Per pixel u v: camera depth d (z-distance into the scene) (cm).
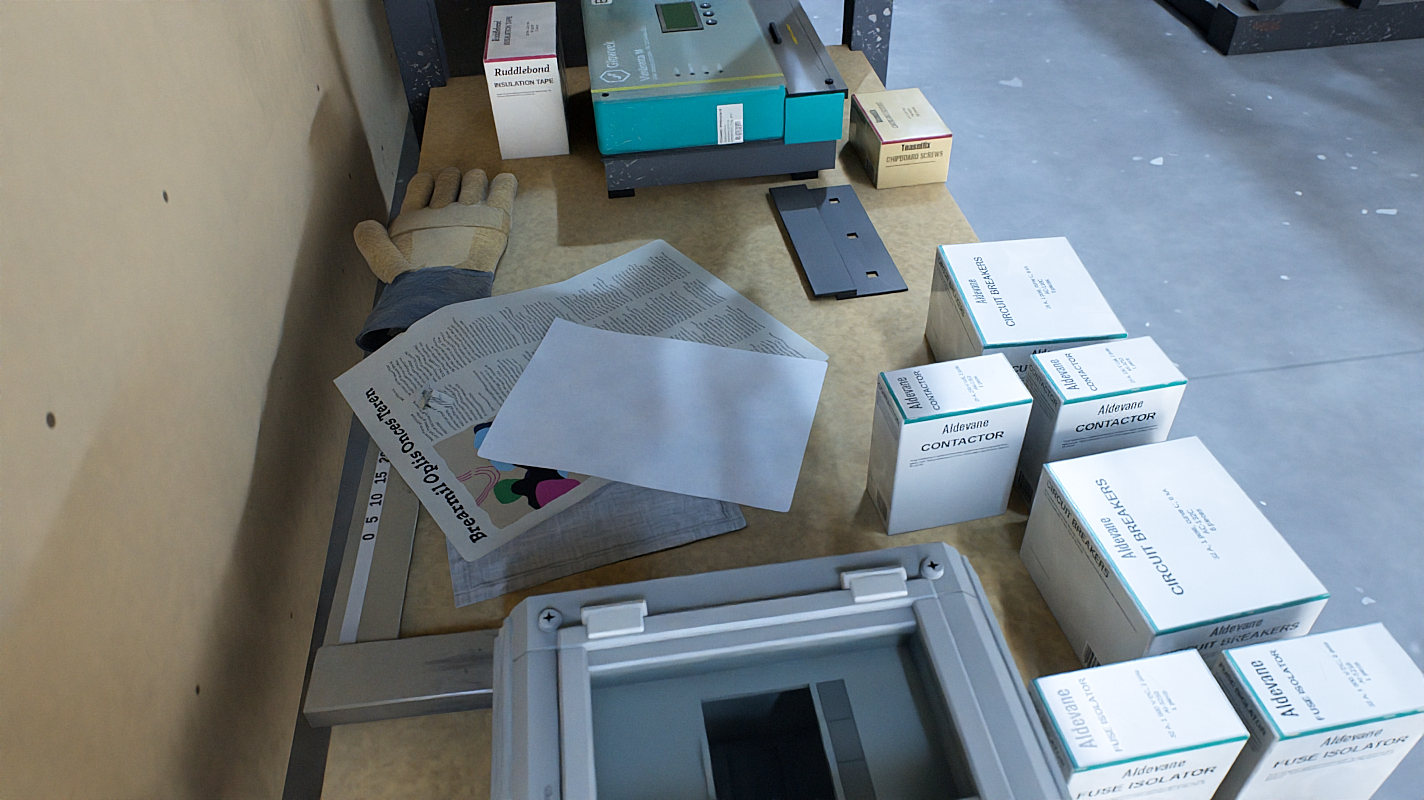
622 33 94.7
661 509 62.9
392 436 67.6
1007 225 118.7
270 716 67.9
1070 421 56.6
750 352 74.2
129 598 51.3
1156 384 56.2
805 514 62.4
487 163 96.7
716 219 88.1
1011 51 155.1
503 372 71.6
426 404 69.1
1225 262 111.9
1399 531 82.9
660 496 63.7
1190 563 49.2
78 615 46.5
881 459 59.4
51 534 45.1
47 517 45.0
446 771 50.4
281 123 85.4
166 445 57.3
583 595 42.0
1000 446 57.7
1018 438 57.5
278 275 80.0
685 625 40.0
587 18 97.9
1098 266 112.0
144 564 53.2
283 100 86.7
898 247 84.1
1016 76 148.5
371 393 70.9
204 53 69.9
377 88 125.7
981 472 58.8
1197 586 48.1
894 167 89.9
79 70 52.5
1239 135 133.4
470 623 57.0
